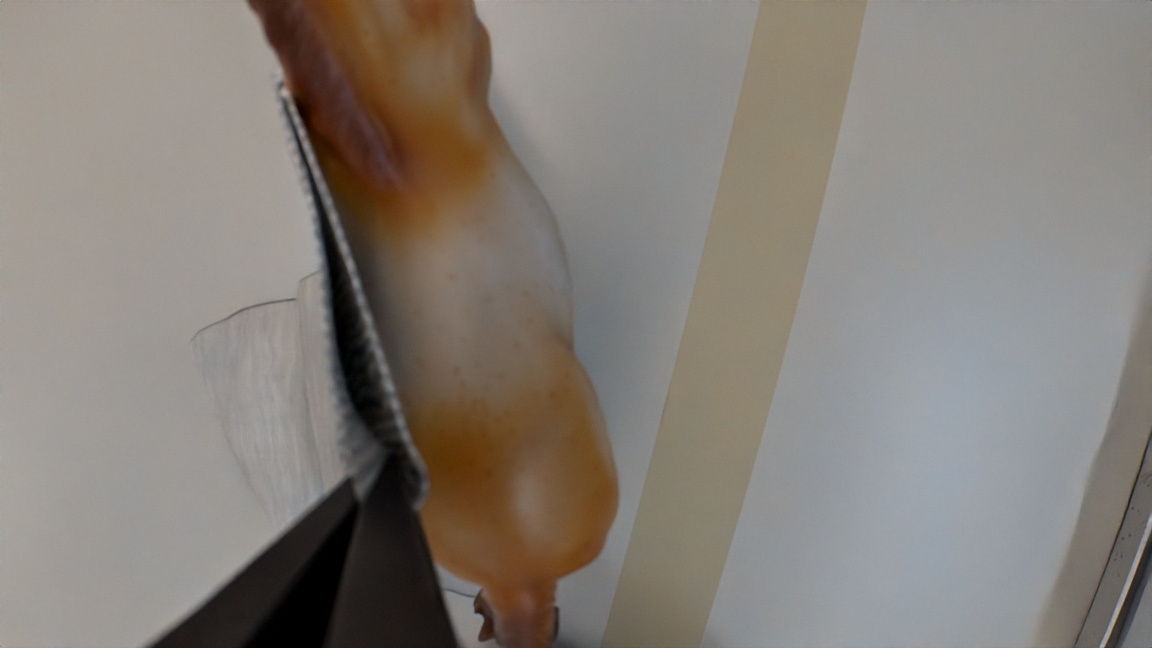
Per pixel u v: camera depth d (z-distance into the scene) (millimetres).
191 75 233
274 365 241
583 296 247
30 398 246
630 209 244
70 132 234
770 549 262
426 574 71
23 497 251
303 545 80
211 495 253
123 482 251
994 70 240
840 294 250
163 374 246
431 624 63
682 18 236
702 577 262
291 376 242
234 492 253
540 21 234
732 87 239
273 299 244
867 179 245
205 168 237
